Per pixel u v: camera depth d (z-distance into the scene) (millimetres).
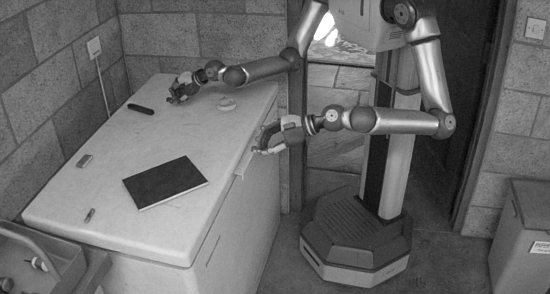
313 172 2745
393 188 1880
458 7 1929
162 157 1440
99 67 1885
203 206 1239
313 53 4286
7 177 1383
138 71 2117
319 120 1168
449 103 1234
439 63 1220
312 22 1587
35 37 1430
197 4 1840
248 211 1661
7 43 1293
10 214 1410
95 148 1494
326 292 1994
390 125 1162
